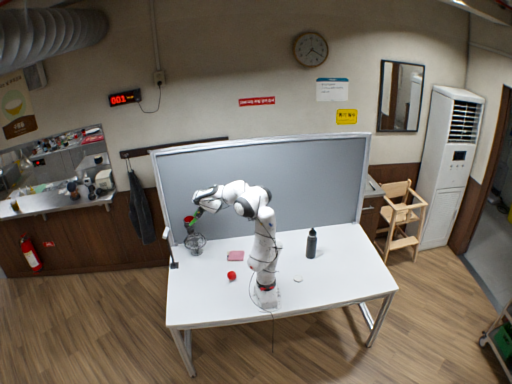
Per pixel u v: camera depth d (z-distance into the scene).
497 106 2.086
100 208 2.809
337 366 2.239
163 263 3.282
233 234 2.433
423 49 2.257
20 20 0.785
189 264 2.228
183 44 2.099
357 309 2.689
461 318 2.400
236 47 2.169
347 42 2.212
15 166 5.495
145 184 2.739
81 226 2.889
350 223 2.513
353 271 2.074
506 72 1.824
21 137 2.252
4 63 0.793
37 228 2.818
